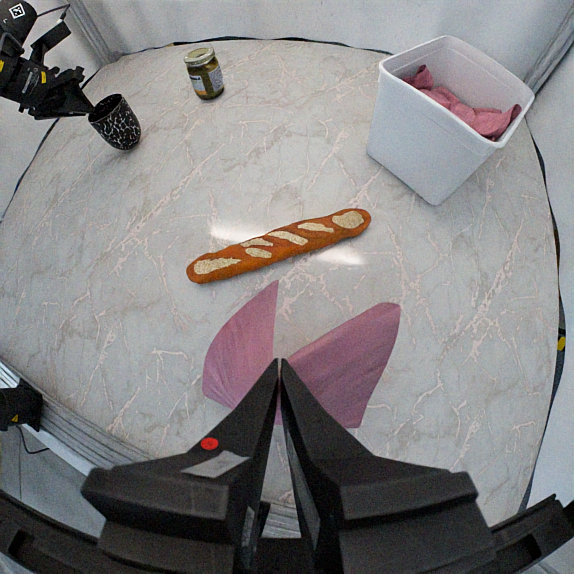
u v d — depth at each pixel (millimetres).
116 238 363
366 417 291
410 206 347
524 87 224
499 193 347
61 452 295
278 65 435
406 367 301
